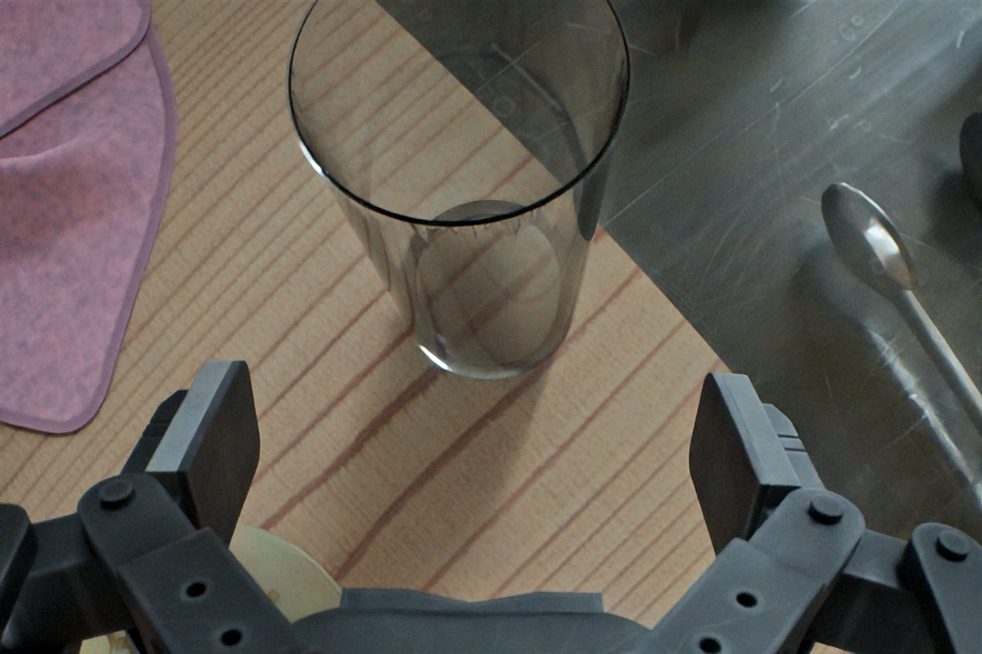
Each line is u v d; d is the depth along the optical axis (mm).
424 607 93
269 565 253
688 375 276
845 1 255
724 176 267
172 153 263
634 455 281
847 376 278
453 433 280
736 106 263
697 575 287
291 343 276
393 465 282
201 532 90
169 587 84
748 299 274
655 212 270
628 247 272
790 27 257
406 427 280
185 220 268
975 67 257
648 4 257
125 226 267
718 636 83
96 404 278
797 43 258
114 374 277
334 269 271
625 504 283
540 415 279
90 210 262
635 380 277
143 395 278
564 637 90
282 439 281
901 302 255
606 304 273
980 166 251
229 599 83
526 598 95
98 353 275
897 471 283
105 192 260
